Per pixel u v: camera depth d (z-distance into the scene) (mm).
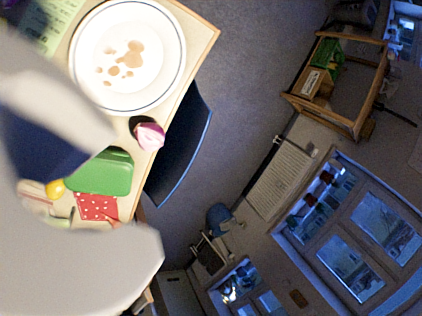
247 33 1076
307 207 1595
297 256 1405
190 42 333
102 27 220
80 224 402
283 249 1428
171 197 1524
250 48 1153
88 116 57
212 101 1244
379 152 1005
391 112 803
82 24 186
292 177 1491
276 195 1558
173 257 2135
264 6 1000
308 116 1591
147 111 369
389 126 961
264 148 1811
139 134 339
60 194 288
